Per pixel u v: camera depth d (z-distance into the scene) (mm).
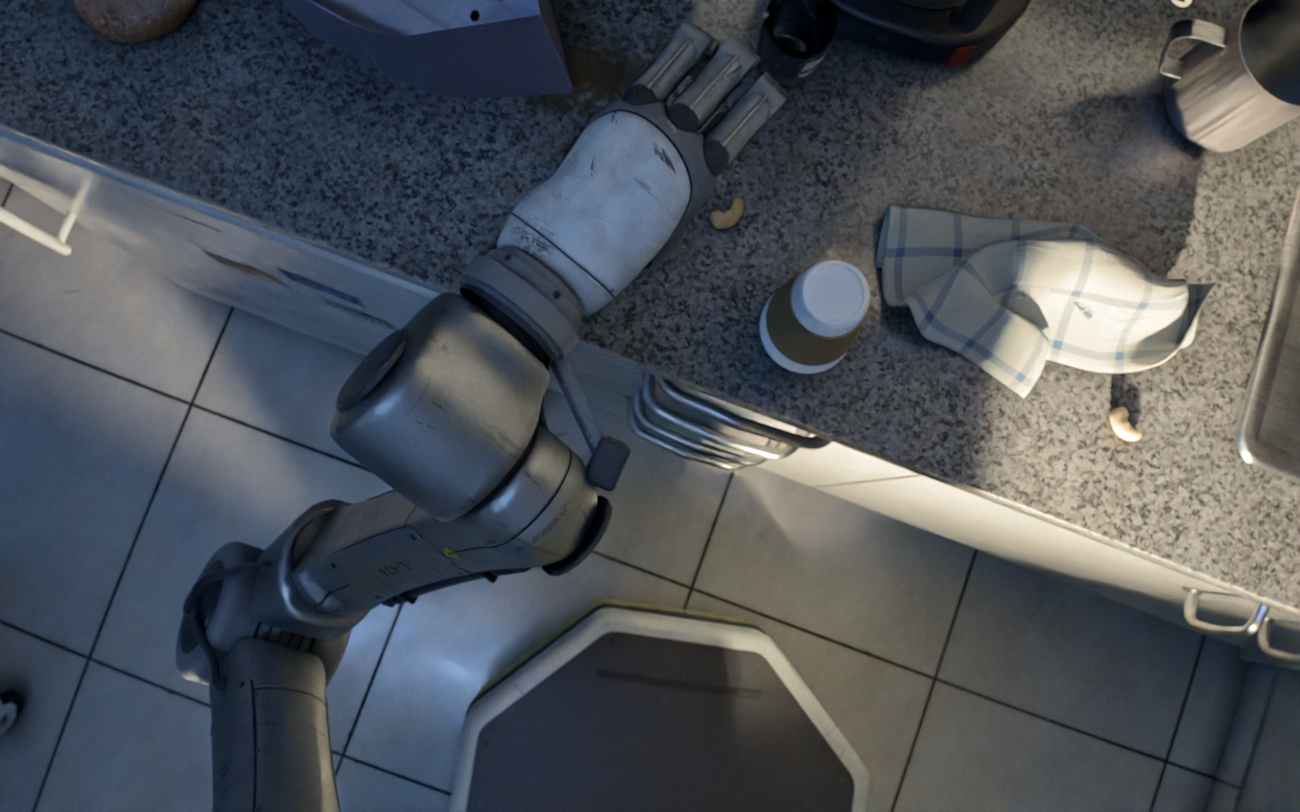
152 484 1546
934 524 1382
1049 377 742
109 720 1505
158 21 692
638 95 494
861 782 1337
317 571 645
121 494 1540
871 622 1618
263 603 678
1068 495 734
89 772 1495
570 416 1610
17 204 1570
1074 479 736
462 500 486
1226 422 750
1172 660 1653
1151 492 740
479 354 483
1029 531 1127
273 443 1567
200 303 1579
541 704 1312
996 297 725
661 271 726
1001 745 1615
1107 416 743
